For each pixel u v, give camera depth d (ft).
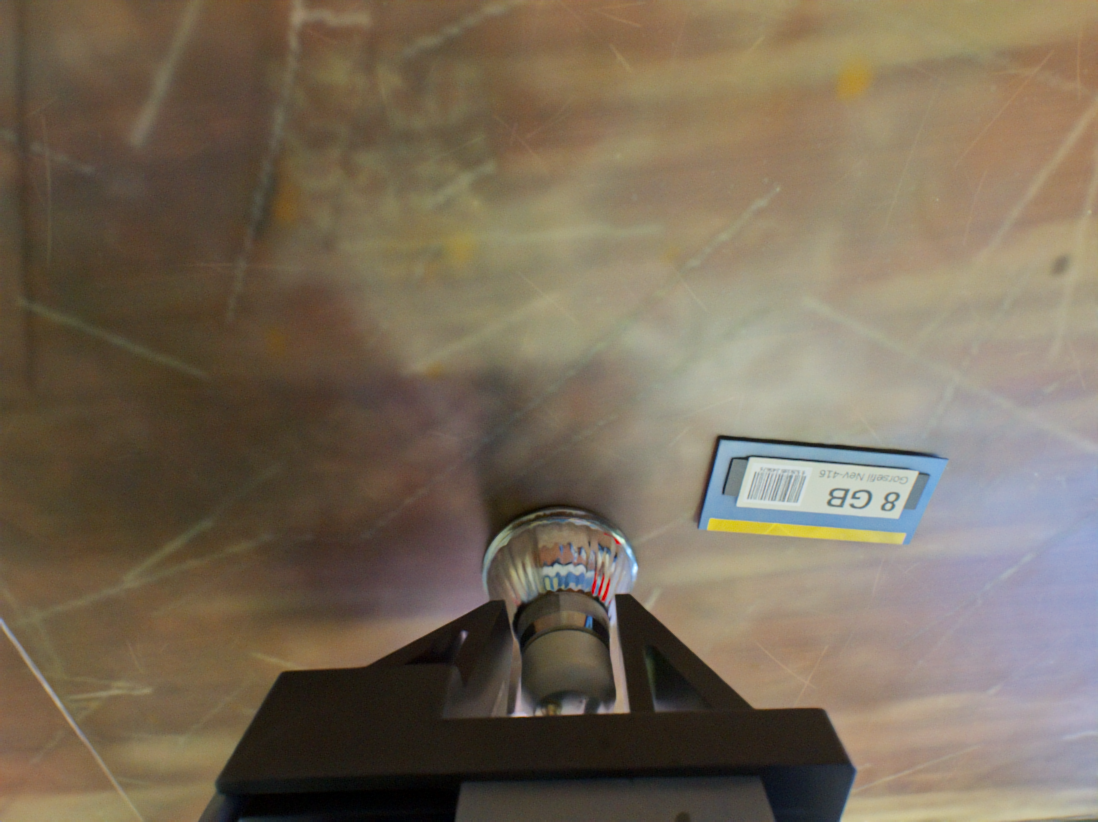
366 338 0.382
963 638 0.522
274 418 0.405
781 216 0.356
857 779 0.609
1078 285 0.381
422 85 0.319
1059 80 0.329
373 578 0.471
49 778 0.565
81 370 0.385
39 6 0.300
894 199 0.354
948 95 0.330
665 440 0.423
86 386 0.390
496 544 0.447
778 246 0.364
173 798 0.586
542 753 0.203
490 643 0.329
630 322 0.382
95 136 0.326
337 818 0.221
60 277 0.359
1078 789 0.626
